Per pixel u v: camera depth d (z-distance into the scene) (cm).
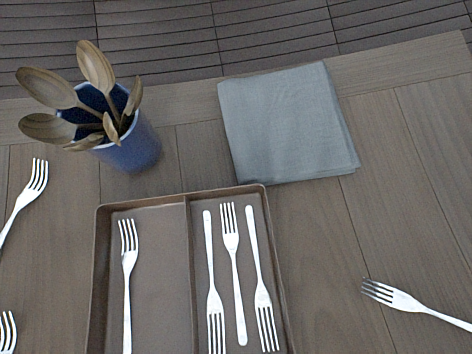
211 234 42.3
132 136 36.7
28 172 46.4
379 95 49.6
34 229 43.8
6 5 150.5
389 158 46.3
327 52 142.1
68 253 42.7
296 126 46.0
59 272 42.0
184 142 47.7
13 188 45.7
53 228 43.8
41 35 146.0
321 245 42.4
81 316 40.3
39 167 46.7
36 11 149.8
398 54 51.8
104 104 41.8
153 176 46.0
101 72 36.8
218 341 37.8
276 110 46.9
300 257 42.0
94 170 46.4
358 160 44.3
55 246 43.1
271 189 45.1
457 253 42.1
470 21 144.1
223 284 40.6
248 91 47.5
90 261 42.3
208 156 46.9
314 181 45.4
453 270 41.4
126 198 45.0
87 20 148.7
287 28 146.5
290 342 35.2
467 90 49.4
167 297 40.3
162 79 139.2
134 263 41.7
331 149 44.6
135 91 35.6
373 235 42.8
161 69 140.8
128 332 38.8
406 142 47.0
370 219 43.5
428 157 46.2
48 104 35.3
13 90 137.4
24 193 44.9
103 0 152.5
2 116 49.3
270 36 145.5
